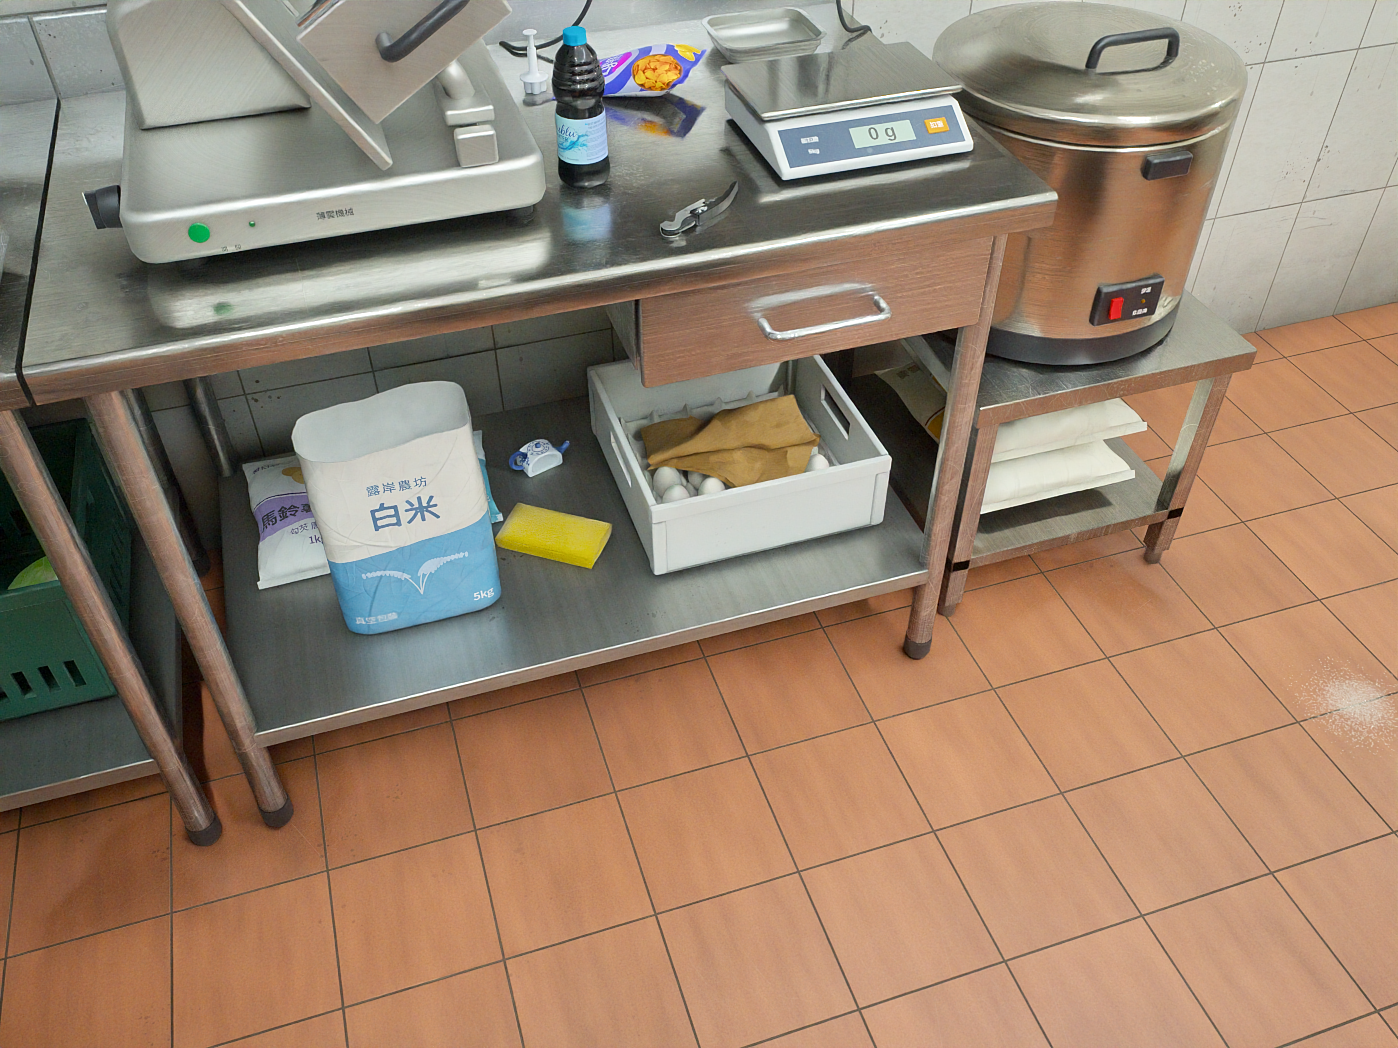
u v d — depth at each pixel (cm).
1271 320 255.0
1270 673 186.1
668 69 147.1
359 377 194.4
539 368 204.2
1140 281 162.0
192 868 161.5
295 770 173.2
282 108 130.7
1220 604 197.0
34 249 125.1
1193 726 178.6
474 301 118.6
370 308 116.2
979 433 168.7
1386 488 218.2
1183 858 162.2
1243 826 165.9
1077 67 150.8
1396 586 199.9
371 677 160.0
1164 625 193.6
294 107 131.1
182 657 189.2
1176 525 198.1
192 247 117.9
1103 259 158.4
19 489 119.9
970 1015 146.4
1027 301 164.2
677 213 127.5
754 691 183.8
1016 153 152.3
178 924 155.5
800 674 186.2
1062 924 155.2
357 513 150.5
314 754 175.3
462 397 156.3
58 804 169.1
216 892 158.9
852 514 177.2
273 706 156.5
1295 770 172.7
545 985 149.3
